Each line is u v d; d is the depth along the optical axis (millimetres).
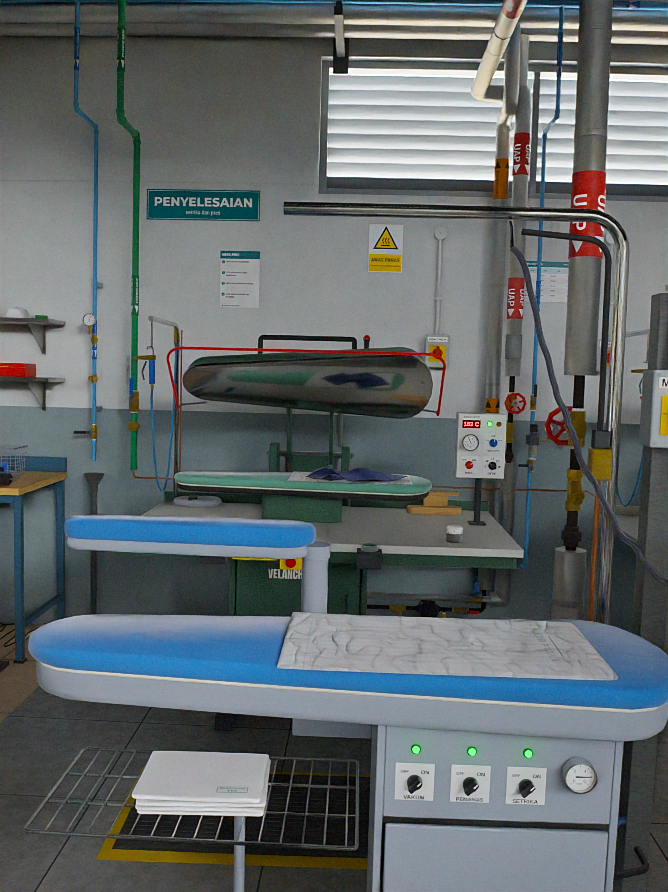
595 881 1445
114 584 4429
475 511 3432
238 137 4211
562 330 4232
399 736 1450
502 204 4060
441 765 1452
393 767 1455
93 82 4214
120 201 4260
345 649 1519
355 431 4314
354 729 1824
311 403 3573
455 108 4221
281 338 3459
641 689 1372
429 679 1410
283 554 1799
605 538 1822
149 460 4366
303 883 2245
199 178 4235
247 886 2223
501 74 4230
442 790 1455
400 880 1458
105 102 4220
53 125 4240
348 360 3370
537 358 4249
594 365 1941
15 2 3853
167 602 4426
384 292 4249
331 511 3368
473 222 4204
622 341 1783
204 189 4239
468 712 1410
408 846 1452
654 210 4165
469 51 4134
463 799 1454
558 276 4207
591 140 1889
